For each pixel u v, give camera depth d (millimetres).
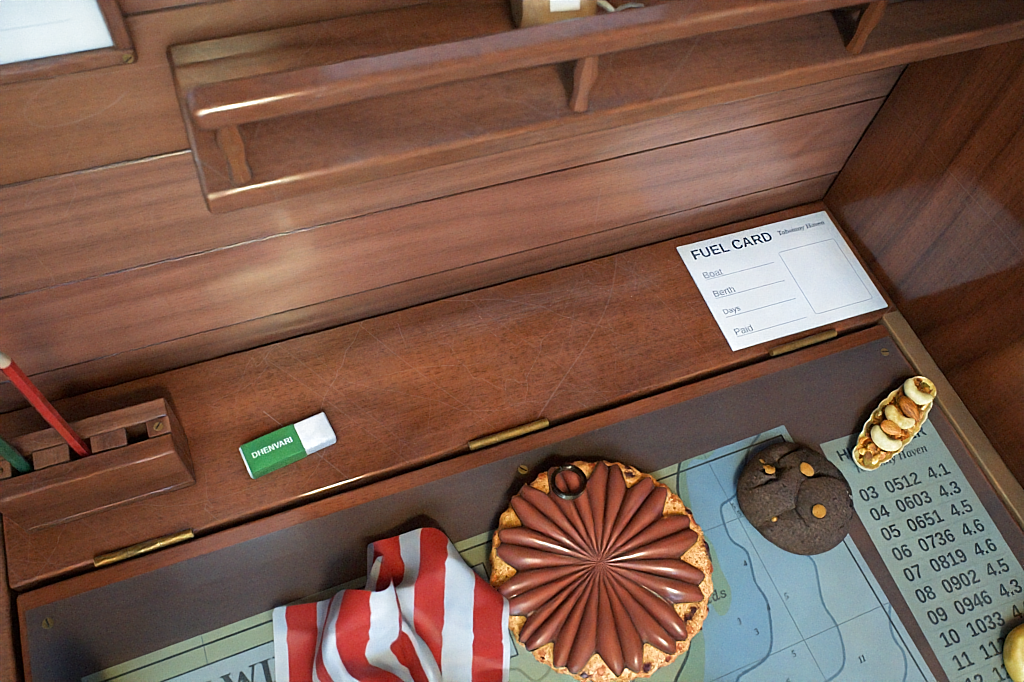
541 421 620
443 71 341
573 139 568
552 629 522
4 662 511
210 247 528
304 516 574
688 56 424
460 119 388
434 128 383
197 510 569
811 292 709
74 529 555
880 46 443
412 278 639
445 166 543
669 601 543
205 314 584
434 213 581
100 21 369
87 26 369
